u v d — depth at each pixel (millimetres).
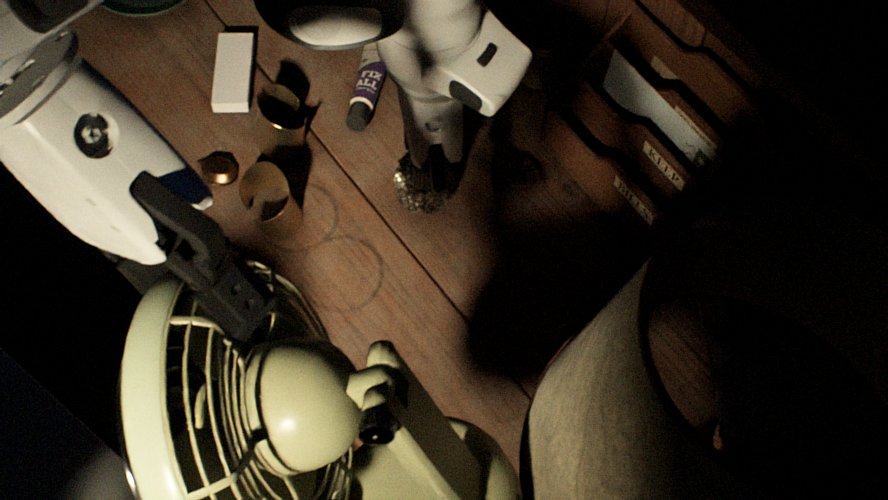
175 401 621
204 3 1264
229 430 589
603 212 1122
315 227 1108
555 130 1127
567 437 644
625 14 1081
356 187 1135
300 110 1185
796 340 1043
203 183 533
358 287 1072
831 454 984
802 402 589
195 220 502
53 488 1040
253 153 1154
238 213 1115
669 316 1062
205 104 1187
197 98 1191
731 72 1022
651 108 1063
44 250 2101
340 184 1135
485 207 1124
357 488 715
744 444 617
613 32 1087
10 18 450
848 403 1012
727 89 1005
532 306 1065
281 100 1167
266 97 1155
